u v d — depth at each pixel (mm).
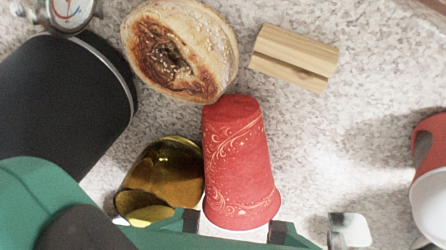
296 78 276
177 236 166
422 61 263
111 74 325
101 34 339
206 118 305
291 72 274
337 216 402
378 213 380
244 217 335
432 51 256
